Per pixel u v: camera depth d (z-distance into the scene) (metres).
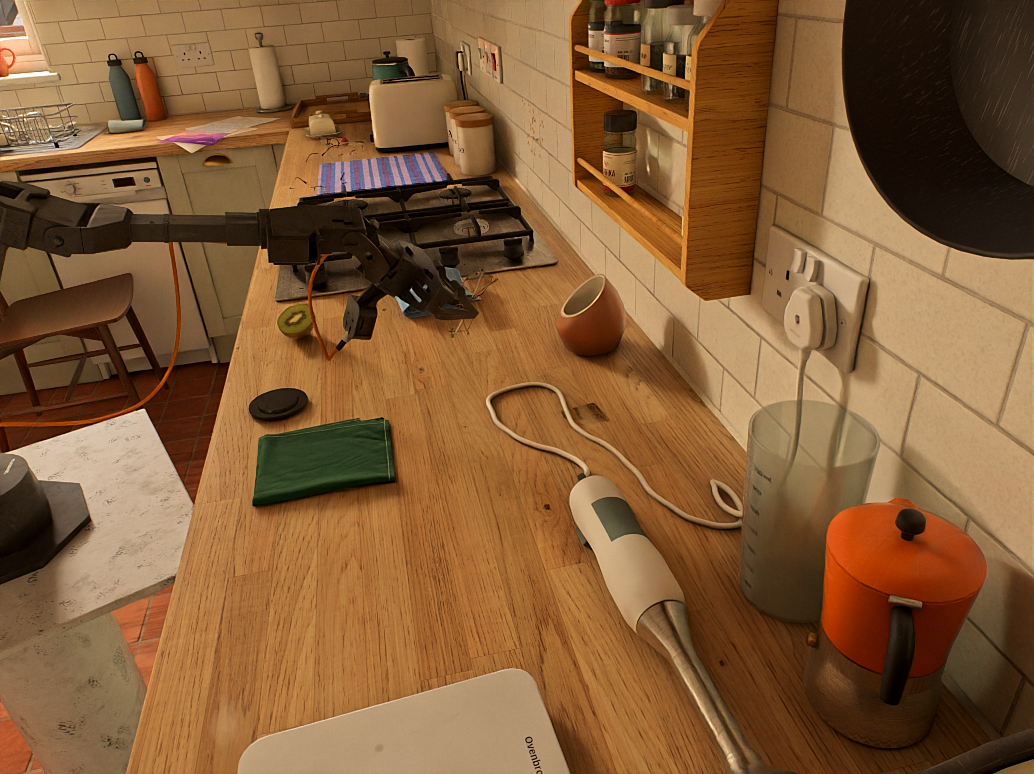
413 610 0.671
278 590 0.703
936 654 0.488
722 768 0.526
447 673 0.610
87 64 2.977
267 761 0.532
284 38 3.079
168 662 0.637
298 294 1.319
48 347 2.901
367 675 0.613
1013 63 0.329
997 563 0.509
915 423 0.568
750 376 0.821
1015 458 0.479
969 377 0.507
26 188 0.800
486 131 1.931
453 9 2.525
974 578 0.466
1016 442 0.477
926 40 0.366
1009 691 0.516
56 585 0.853
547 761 0.519
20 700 0.969
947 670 0.576
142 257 2.817
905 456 0.586
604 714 0.569
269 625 0.666
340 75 3.188
